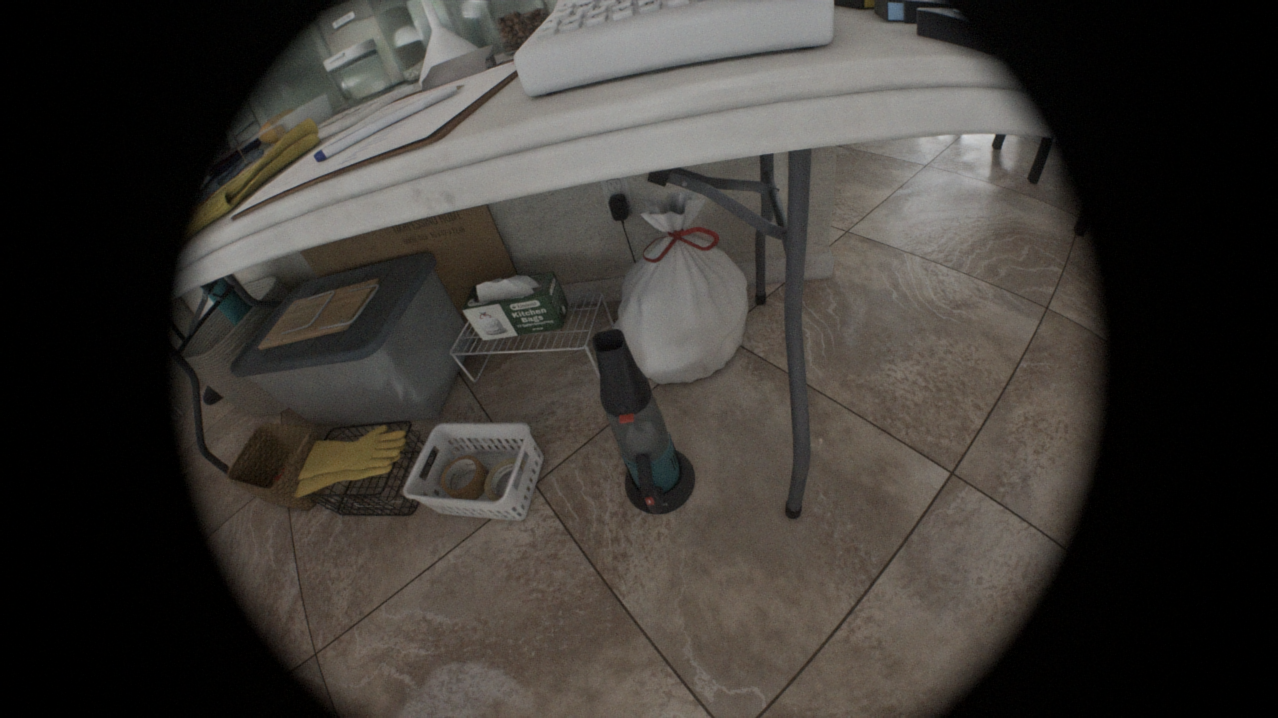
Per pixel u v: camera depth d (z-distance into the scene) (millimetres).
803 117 205
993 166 1402
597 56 228
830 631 608
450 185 253
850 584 647
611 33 219
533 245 1198
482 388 1171
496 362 1236
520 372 1181
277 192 271
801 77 191
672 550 756
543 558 797
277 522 992
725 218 1077
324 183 261
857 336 1000
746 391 964
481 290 1001
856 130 206
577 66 234
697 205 777
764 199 767
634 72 234
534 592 754
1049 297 935
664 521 797
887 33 218
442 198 260
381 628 753
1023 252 1063
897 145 1646
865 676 552
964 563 618
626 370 594
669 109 210
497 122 237
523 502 852
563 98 240
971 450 743
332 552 898
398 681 676
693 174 618
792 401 594
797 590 662
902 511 704
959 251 1124
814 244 1106
